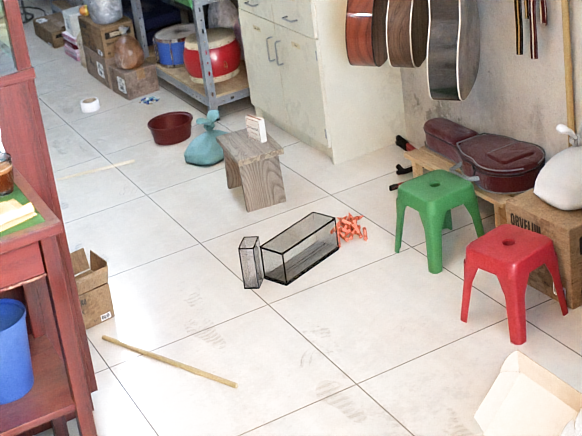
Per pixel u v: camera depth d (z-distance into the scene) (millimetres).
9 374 2974
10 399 2998
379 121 5021
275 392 3491
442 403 3296
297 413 3373
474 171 4155
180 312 4038
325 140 4958
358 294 3939
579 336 3483
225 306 4022
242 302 4027
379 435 3212
